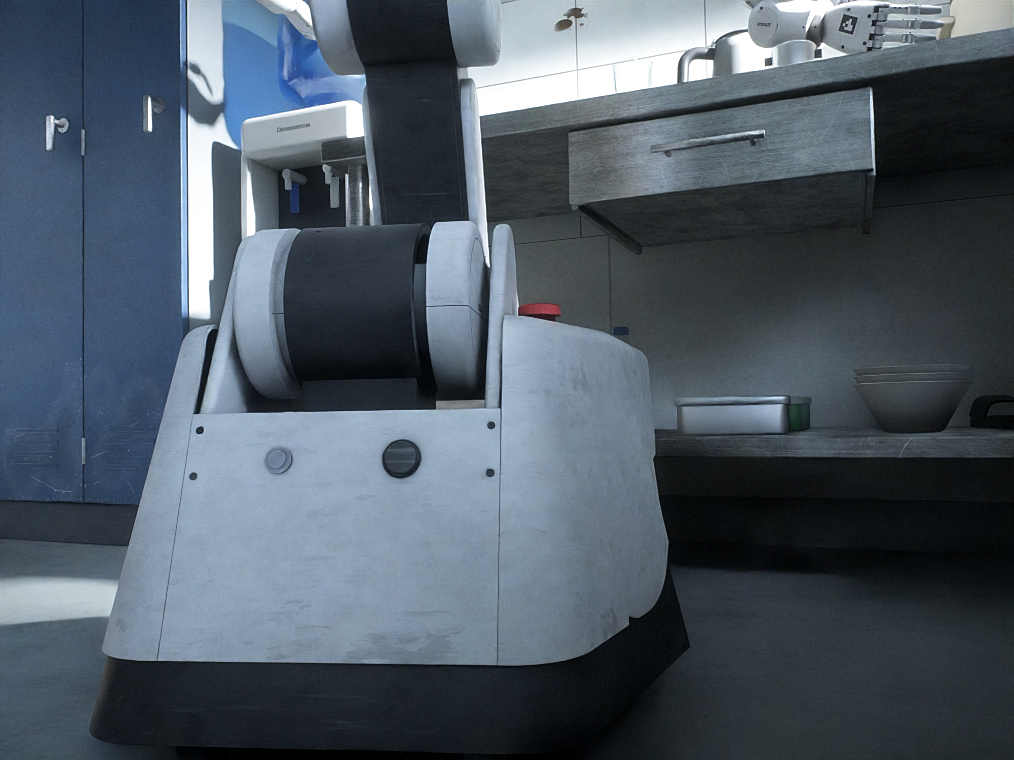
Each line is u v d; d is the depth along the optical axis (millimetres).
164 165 1893
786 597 1307
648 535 797
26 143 2065
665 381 1898
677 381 1888
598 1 1979
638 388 966
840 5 1355
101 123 1970
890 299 1725
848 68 1208
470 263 705
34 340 2037
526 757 669
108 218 1954
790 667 958
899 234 1722
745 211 1487
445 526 637
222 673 623
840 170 1228
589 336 799
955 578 1423
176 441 687
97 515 1993
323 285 696
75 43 2009
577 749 739
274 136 1889
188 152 1895
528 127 1396
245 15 2091
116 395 1931
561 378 714
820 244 1780
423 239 778
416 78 968
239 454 675
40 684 949
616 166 1357
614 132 1360
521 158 1547
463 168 1001
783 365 1802
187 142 1896
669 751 731
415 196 1016
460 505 641
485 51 940
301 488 659
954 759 703
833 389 1763
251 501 660
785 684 900
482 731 590
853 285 1753
